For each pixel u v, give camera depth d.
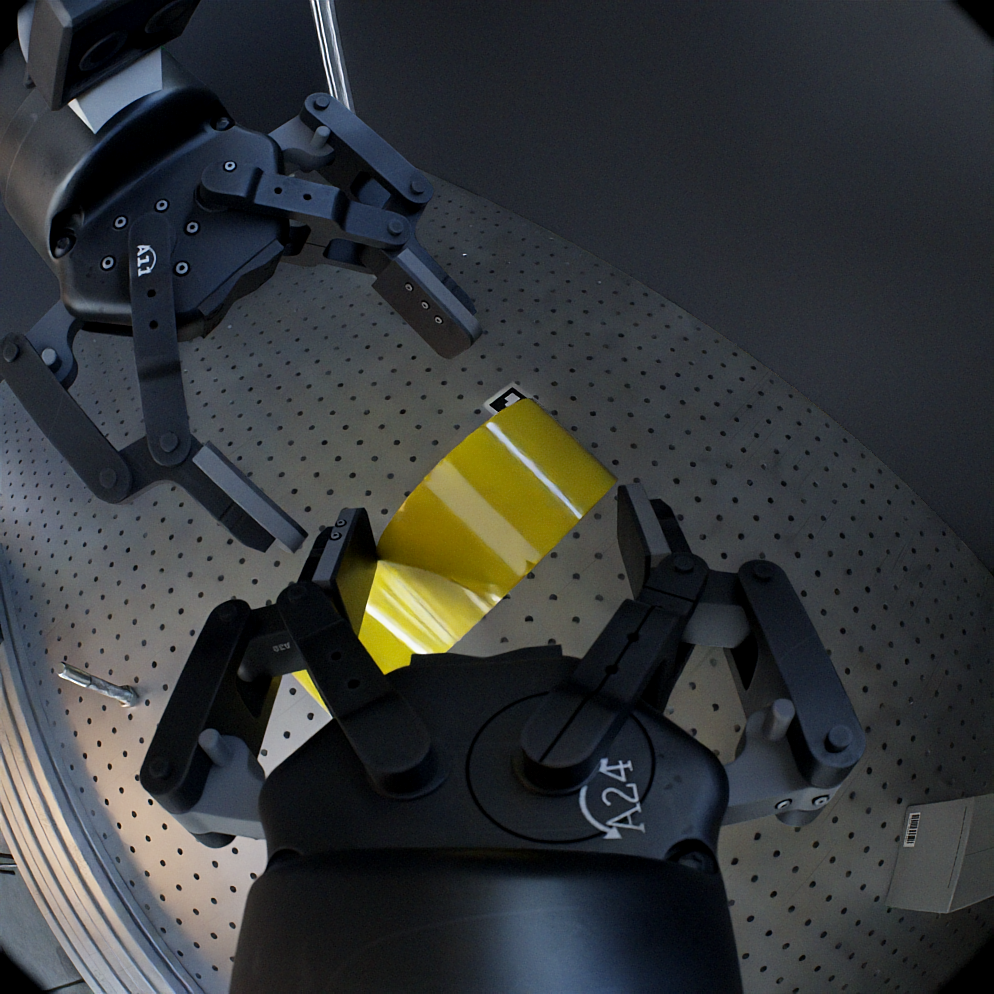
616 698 0.088
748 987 0.241
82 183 0.095
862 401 0.448
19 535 0.481
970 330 0.301
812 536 0.435
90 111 0.081
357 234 0.151
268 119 0.716
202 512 0.479
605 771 0.081
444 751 0.088
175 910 0.288
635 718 0.090
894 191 0.289
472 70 0.542
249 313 0.622
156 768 0.081
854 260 0.365
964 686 0.340
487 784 0.082
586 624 0.410
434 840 0.073
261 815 0.079
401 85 0.655
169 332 0.118
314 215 0.139
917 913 0.236
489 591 0.145
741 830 0.317
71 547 0.466
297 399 0.541
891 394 0.413
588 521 0.454
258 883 0.053
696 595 0.114
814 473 0.465
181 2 0.066
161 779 0.080
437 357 0.557
